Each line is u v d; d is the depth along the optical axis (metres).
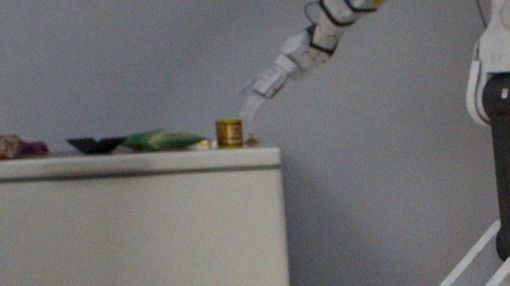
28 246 3.316
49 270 3.335
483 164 4.088
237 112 3.937
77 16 3.814
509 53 3.228
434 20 3.987
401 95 4.009
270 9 3.901
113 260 3.358
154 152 3.383
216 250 3.397
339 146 4.005
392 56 3.985
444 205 4.090
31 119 3.842
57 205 3.311
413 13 3.973
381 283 4.100
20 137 3.846
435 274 4.123
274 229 3.412
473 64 3.305
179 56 3.881
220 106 3.926
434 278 4.125
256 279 3.427
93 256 3.348
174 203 3.359
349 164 4.019
